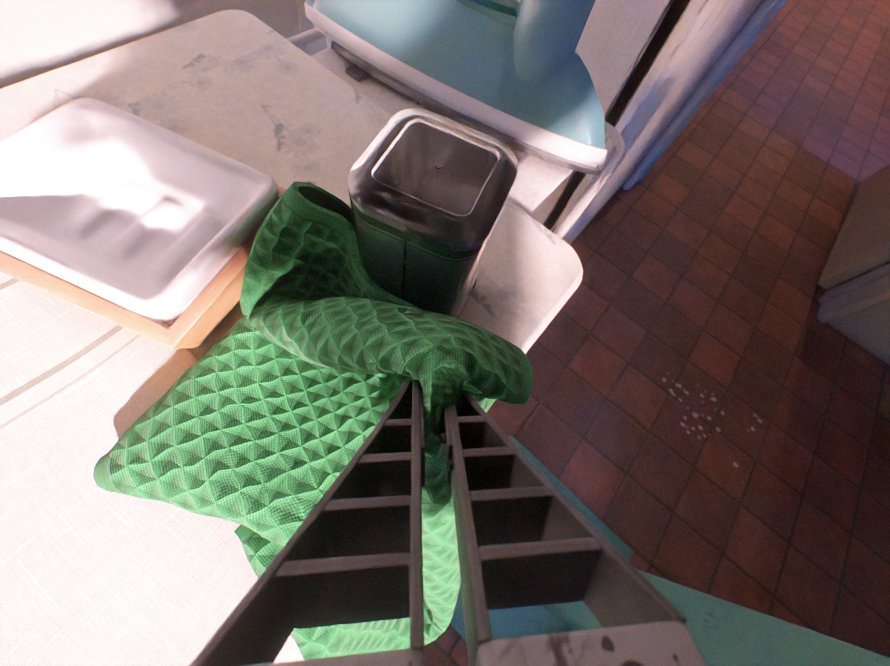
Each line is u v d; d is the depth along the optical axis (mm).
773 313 1405
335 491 71
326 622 66
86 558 146
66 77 250
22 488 152
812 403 1260
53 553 145
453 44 273
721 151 1789
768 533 1055
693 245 1494
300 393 176
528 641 50
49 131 172
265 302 174
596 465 1065
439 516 129
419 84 305
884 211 1471
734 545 1028
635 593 58
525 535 78
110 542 149
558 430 1092
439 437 100
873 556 1071
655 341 1274
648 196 1578
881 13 2831
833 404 1271
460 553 72
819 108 2096
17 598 138
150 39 278
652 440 1122
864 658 250
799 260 1548
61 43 386
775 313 1406
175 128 245
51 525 149
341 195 242
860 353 1384
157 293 156
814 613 984
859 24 2681
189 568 149
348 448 165
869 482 1168
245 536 149
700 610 374
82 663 134
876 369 1363
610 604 64
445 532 137
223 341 174
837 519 1102
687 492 1071
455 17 264
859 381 1329
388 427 89
